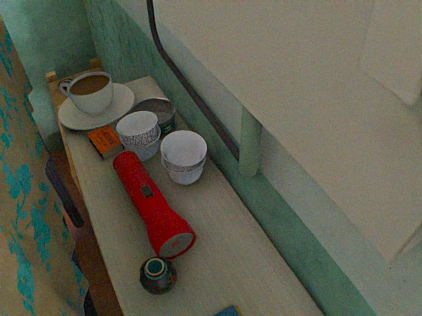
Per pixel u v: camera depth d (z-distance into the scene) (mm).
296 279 405
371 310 290
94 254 1458
